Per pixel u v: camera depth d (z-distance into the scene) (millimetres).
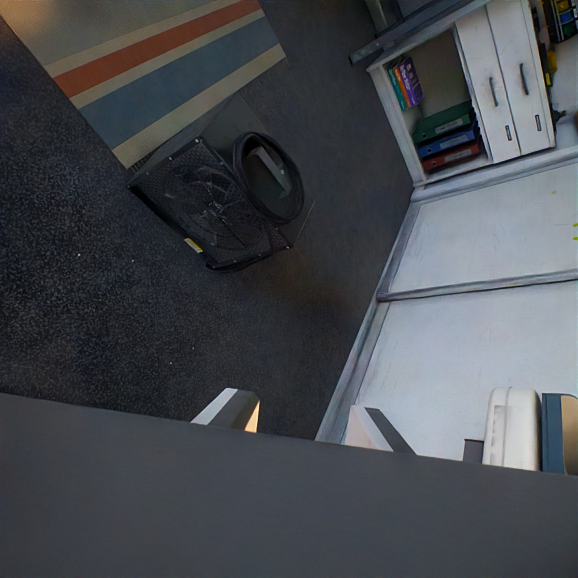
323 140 1537
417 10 1957
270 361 1141
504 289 1406
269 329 1154
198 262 974
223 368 998
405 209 2162
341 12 1818
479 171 2085
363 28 2008
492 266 1480
